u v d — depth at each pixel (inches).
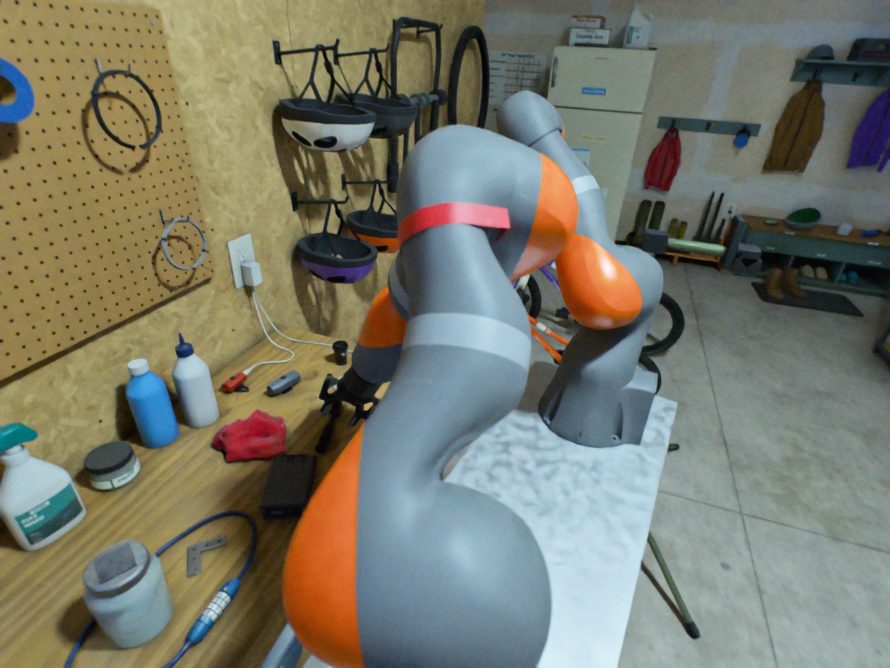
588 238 38.78
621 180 157.70
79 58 32.29
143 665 27.05
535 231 21.54
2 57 28.38
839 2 145.14
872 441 98.53
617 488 40.13
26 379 33.91
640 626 63.72
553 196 21.22
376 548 15.02
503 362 17.96
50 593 30.28
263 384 50.00
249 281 52.23
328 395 40.69
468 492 17.31
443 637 14.10
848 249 159.86
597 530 36.42
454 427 17.26
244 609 30.00
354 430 44.61
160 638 28.31
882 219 166.13
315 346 56.85
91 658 27.23
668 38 162.25
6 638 27.91
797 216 165.48
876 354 129.79
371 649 14.40
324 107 48.81
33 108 30.36
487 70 113.45
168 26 38.78
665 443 45.22
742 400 108.67
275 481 36.93
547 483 40.23
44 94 30.78
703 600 67.27
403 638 14.15
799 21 149.91
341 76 62.92
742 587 69.24
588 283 37.69
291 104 49.96
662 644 61.87
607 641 29.45
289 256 59.95
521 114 40.15
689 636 62.91
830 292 165.58
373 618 14.36
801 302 156.35
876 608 67.47
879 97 148.94
